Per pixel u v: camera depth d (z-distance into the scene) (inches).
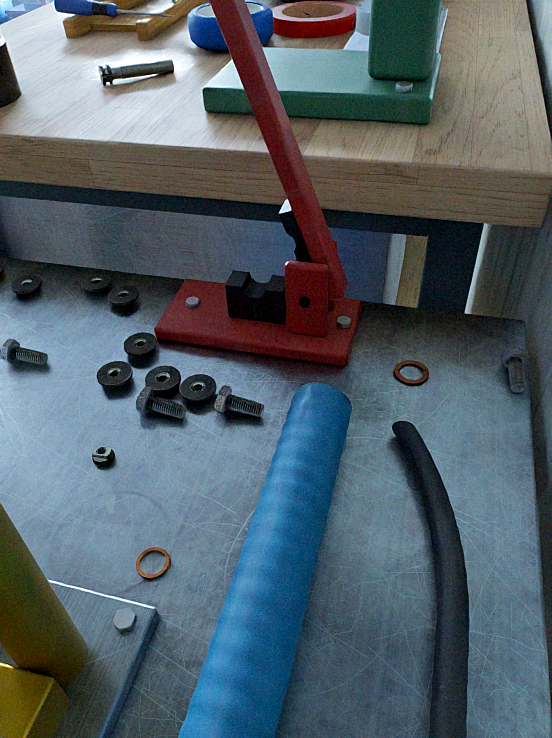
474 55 24.71
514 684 10.54
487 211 17.74
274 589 10.57
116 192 23.15
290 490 12.08
